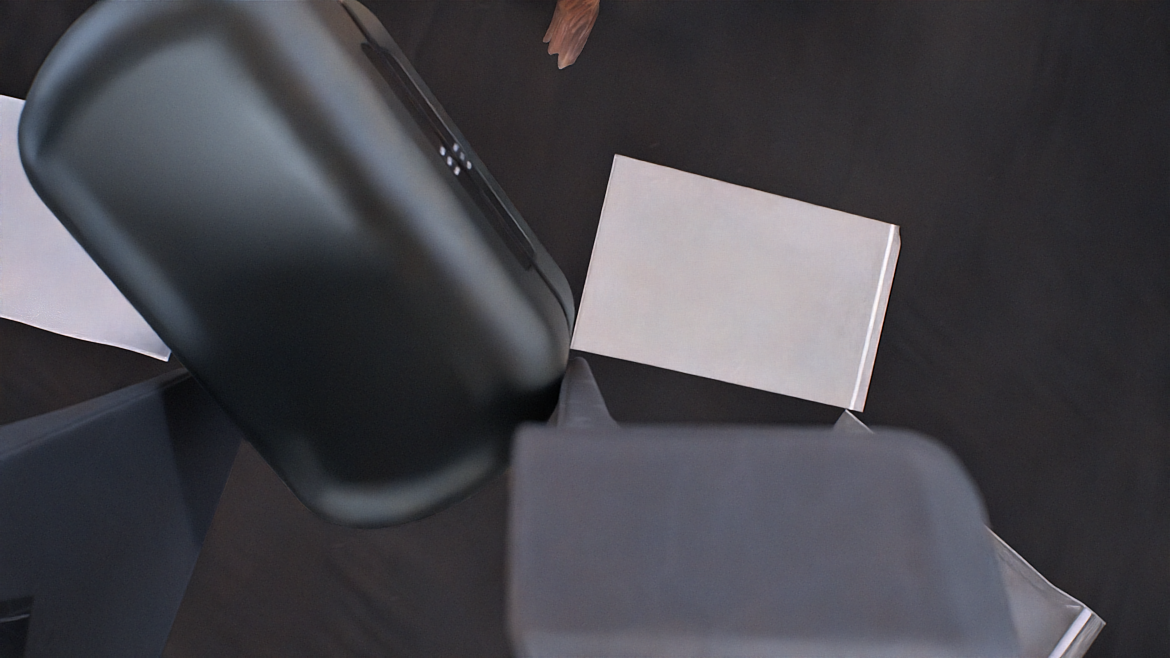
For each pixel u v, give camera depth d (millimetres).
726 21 442
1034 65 461
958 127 457
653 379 440
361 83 120
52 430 107
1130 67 468
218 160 115
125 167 115
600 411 114
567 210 434
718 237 443
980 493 461
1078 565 467
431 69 426
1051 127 463
